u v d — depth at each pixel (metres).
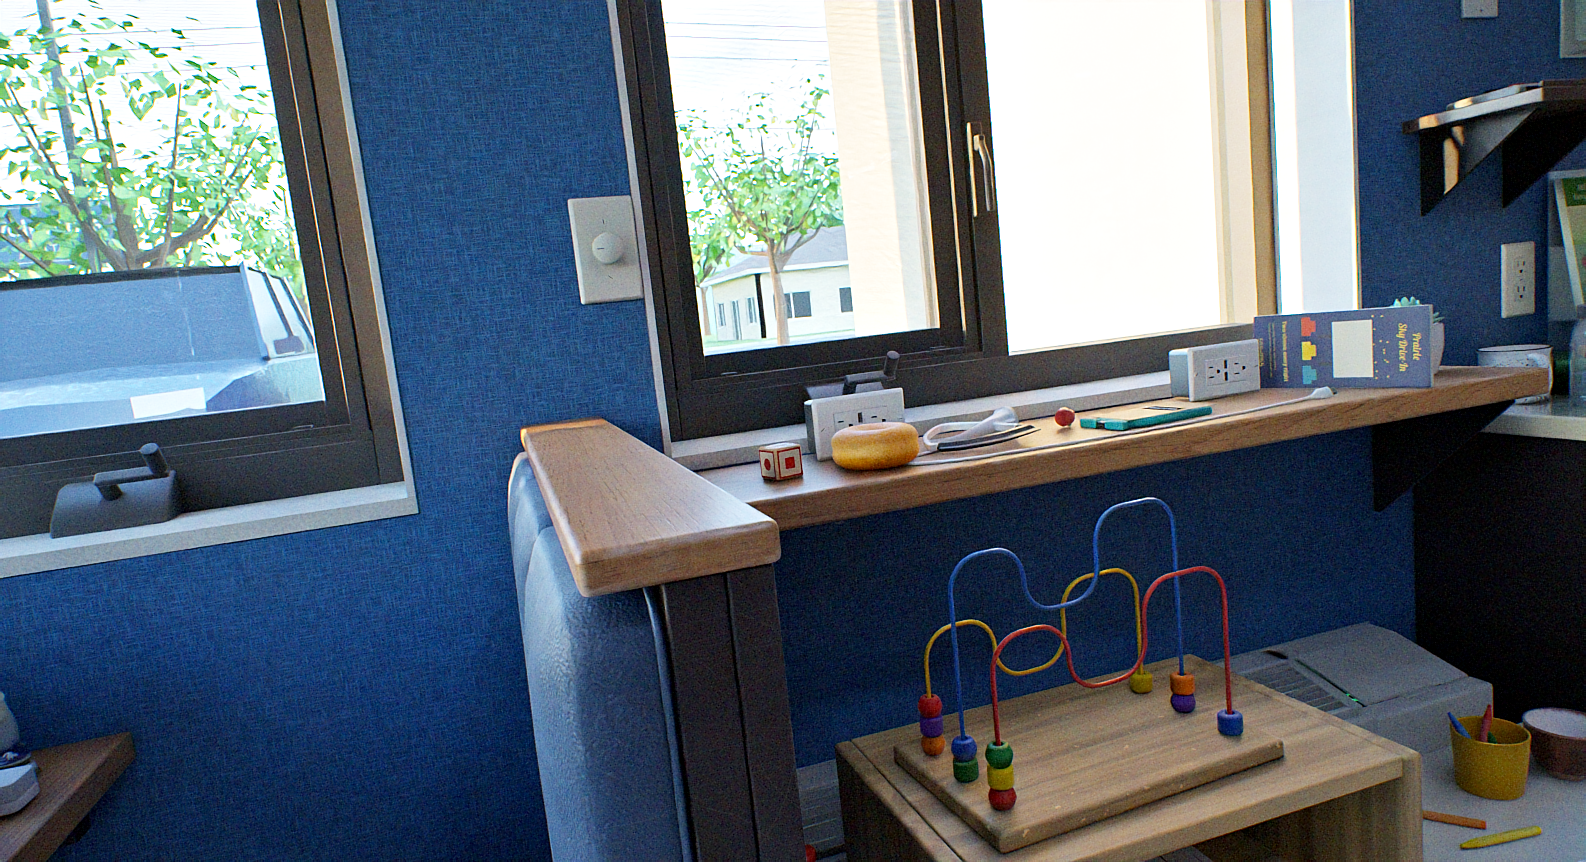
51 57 1.021
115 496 1.032
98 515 1.019
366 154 0.982
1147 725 0.851
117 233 1.054
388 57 0.980
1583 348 1.456
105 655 0.951
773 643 0.425
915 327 1.367
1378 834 0.818
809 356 1.320
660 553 0.401
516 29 1.015
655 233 1.229
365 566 1.019
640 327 1.086
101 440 1.068
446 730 1.061
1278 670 1.362
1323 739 0.824
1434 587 1.468
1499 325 1.508
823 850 1.063
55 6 1.018
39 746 0.941
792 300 1.305
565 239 1.051
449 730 1.062
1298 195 1.484
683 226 1.249
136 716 0.965
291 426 1.148
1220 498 1.368
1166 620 1.358
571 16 1.031
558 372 1.062
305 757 1.018
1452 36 1.422
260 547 0.985
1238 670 1.359
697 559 0.406
